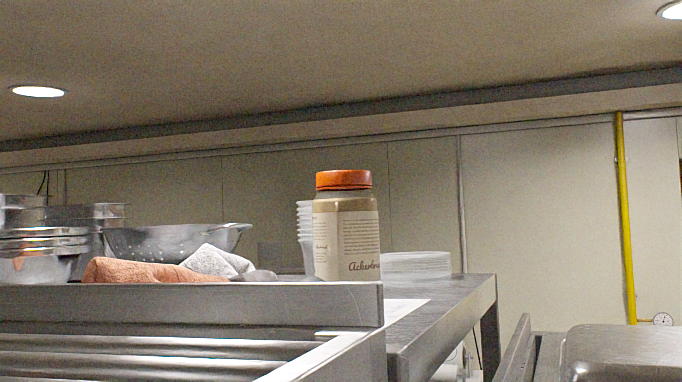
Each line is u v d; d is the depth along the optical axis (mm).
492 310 1051
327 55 2010
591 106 2363
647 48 2092
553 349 887
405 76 2343
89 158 3278
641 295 2409
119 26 1653
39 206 1223
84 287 501
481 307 878
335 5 1555
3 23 1602
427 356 540
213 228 983
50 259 793
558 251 2519
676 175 2385
